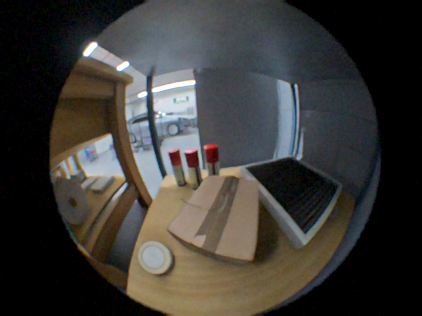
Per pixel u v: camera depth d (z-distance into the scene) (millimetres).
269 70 377
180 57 267
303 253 74
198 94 701
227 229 144
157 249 135
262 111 826
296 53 138
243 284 59
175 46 182
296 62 199
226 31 131
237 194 236
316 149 457
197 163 389
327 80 173
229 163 965
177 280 67
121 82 232
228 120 817
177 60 285
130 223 318
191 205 208
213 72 643
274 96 782
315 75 206
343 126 180
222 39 176
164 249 141
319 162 431
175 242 185
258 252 142
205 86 683
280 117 822
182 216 175
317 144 442
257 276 73
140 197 436
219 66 399
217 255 101
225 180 300
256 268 97
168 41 142
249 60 315
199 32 131
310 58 112
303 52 106
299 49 104
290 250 107
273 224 215
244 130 869
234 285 61
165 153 1618
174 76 4197
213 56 297
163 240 182
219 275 94
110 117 257
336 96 163
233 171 571
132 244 198
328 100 245
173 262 120
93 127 162
